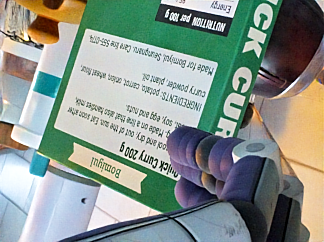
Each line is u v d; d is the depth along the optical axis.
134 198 0.429
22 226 1.792
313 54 0.581
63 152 0.479
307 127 1.100
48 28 0.543
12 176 1.915
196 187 0.298
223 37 0.409
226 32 0.409
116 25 0.470
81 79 0.483
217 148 0.254
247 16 0.402
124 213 1.442
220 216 0.208
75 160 0.470
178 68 0.427
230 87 0.405
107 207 1.499
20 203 1.834
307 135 1.096
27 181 1.834
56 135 0.488
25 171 1.858
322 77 0.848
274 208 0.233
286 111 1.145
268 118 1.175
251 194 0.221
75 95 0.483
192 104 0.415
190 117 0.414
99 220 1.511
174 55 0.431
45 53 0.637
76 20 0.537
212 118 0.403
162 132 0.425
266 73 0.577
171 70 0.430
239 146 0.249
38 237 0.712
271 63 0.574
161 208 0.414
